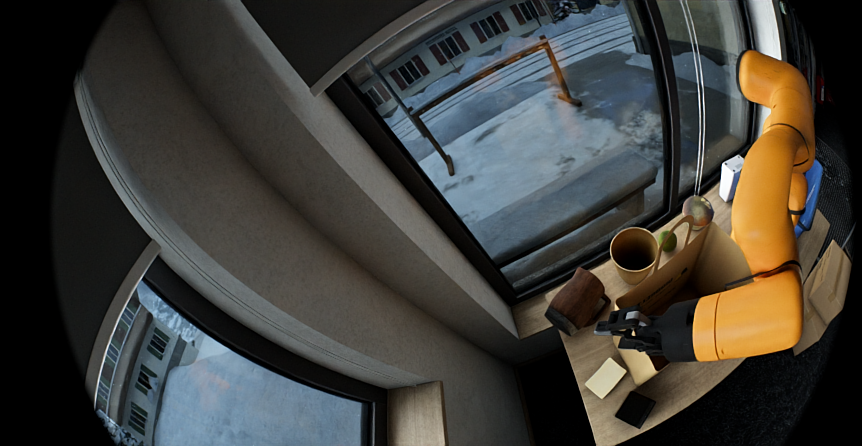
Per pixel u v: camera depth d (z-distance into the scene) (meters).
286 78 0.397
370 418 0.580
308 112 0.436
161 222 0.215
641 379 0.351
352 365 0.497
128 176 0.145
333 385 0.538
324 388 0.525
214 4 0.189
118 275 0.107
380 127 0.623
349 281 0.583
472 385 0.825
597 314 0.618
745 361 0.463
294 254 0.461
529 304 1.191
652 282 0.386
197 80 0.275
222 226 0.316
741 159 0.412
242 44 0.278
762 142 0.090
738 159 0.422
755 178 0.097
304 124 0.409
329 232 0.576
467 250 0.939
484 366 1.009
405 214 0.657
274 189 0.478
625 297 0.387
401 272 0.688
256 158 0.427
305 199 0.510
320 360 0.522
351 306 0.544
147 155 0.175
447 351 0.817
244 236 0.358
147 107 0.165
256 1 0.255
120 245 0.123
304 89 0.452
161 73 0.185
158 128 0.198
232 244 0.325
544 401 1.131
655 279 0.382
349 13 0.335
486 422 0.741
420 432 0.536
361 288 0.611
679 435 0.503
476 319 0.899
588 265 1.102
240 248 0.339
